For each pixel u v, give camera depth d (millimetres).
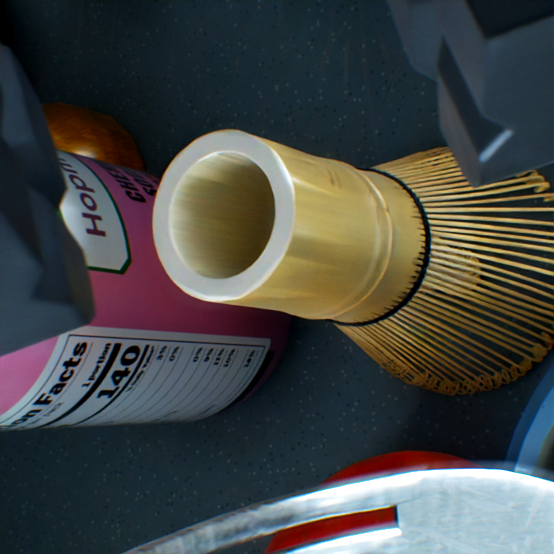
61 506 357
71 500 355
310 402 314
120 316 245
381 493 156
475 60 53
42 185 67
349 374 309
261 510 146
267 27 333
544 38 51
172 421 299
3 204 52
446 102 64
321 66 322
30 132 65
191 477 332
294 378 317
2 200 52
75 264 64
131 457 344
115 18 363
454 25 55
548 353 281
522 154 61
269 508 147
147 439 342
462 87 61
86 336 237
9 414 238
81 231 236
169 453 337
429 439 295
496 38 50
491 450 286
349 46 318
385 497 156
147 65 355
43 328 61
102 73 364
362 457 305
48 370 233
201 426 332
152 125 351
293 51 327
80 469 354
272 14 332
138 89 356
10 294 57
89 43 368
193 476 332
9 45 387
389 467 252
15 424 245
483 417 288
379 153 310
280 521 148
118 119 359
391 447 300
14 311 59
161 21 353
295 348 318
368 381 306
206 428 331
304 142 323
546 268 283
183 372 272
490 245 291
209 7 344
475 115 60
